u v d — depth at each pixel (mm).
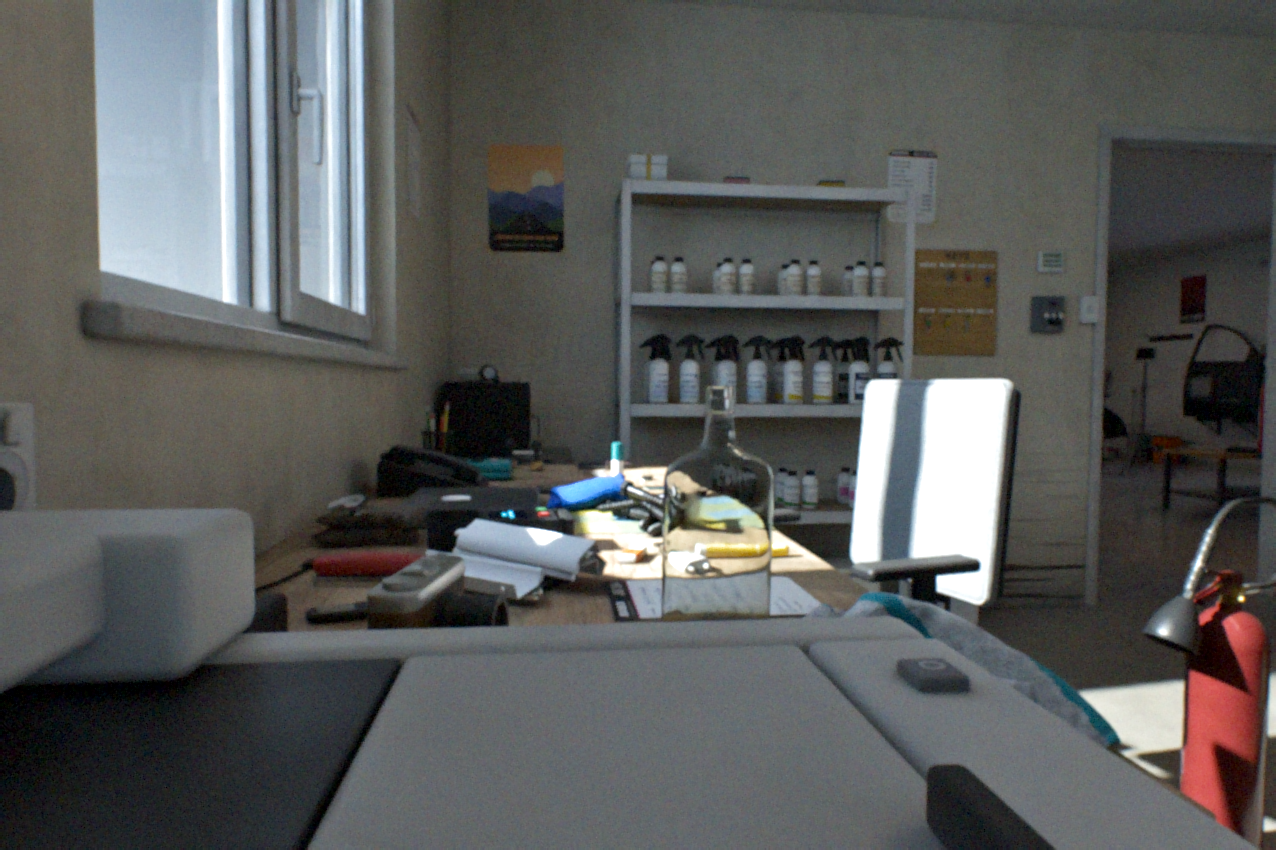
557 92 3253
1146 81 3531
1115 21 3444
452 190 3225
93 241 714
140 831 150
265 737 190
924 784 166
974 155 3460
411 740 184
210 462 960
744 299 3012
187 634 218
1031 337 3527
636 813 153
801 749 181
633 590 873
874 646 253
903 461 1768
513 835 146
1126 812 155
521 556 910
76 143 688
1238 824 1593
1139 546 5007
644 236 3319
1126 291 11685
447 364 3177
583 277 3299
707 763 174
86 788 166
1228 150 3637
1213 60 3561
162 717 201
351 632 264
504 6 3215
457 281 3244
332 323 1699
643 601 829
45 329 646
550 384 3304
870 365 3432
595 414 3331
